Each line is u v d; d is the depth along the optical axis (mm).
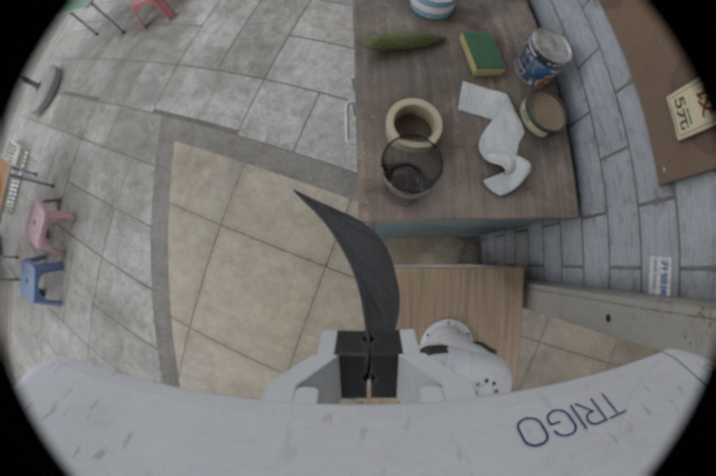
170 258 1438
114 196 1477
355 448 52
